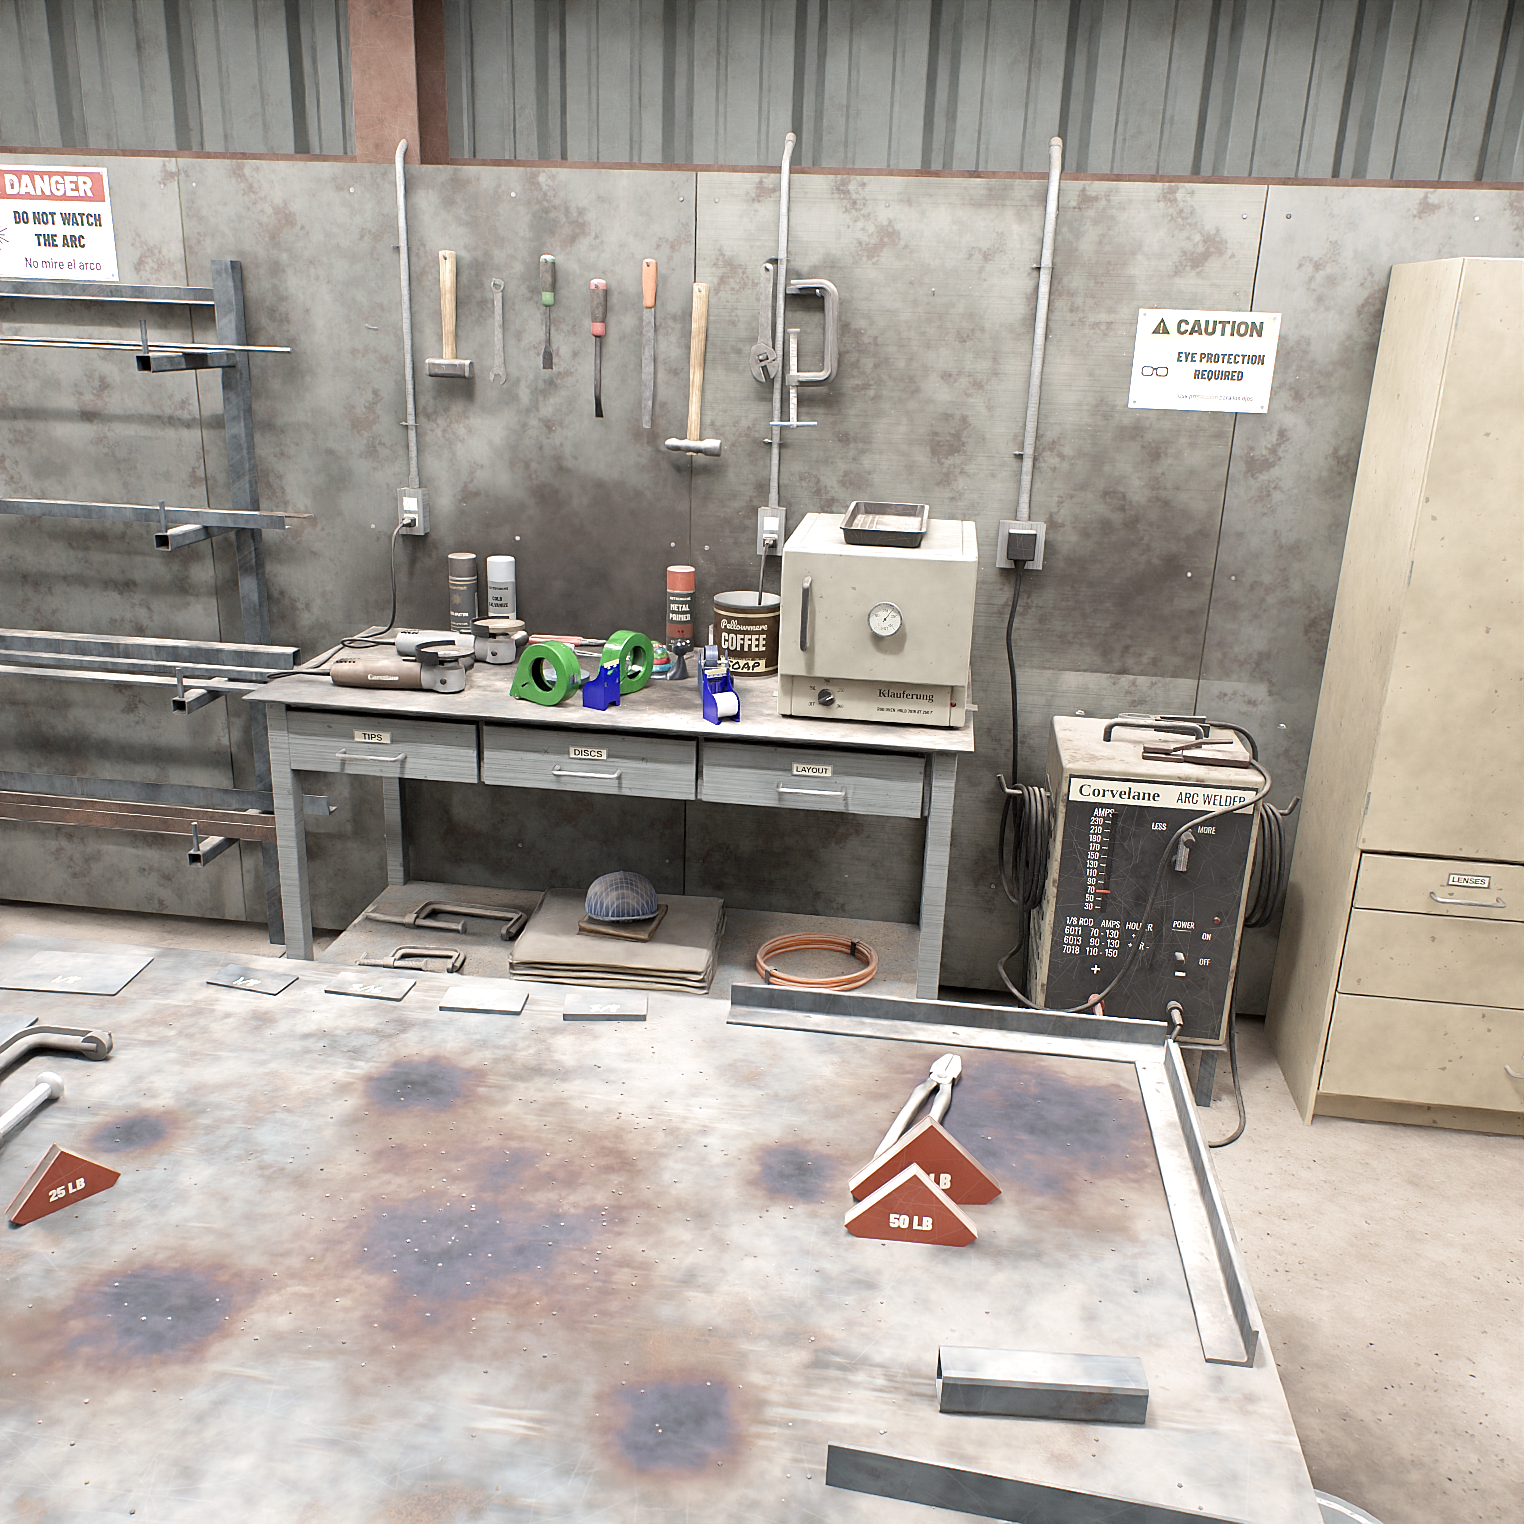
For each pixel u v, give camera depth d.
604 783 2.834
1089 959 3.053
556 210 3.113
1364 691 2.885
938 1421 1.079
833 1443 1.006
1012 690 3.247
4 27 3.364
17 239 3.297
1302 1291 2.555
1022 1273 1.248
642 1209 1.317
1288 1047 3.253
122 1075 1.509
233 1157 1.374
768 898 3.566
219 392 3.348
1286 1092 3.212
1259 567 3.146
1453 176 3.046
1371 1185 2.877
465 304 3.204
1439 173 3.049
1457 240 2.890
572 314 3.178
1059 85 3.094
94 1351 1.119
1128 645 3.241
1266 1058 3.356
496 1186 1.343
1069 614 3.237
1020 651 3.280
